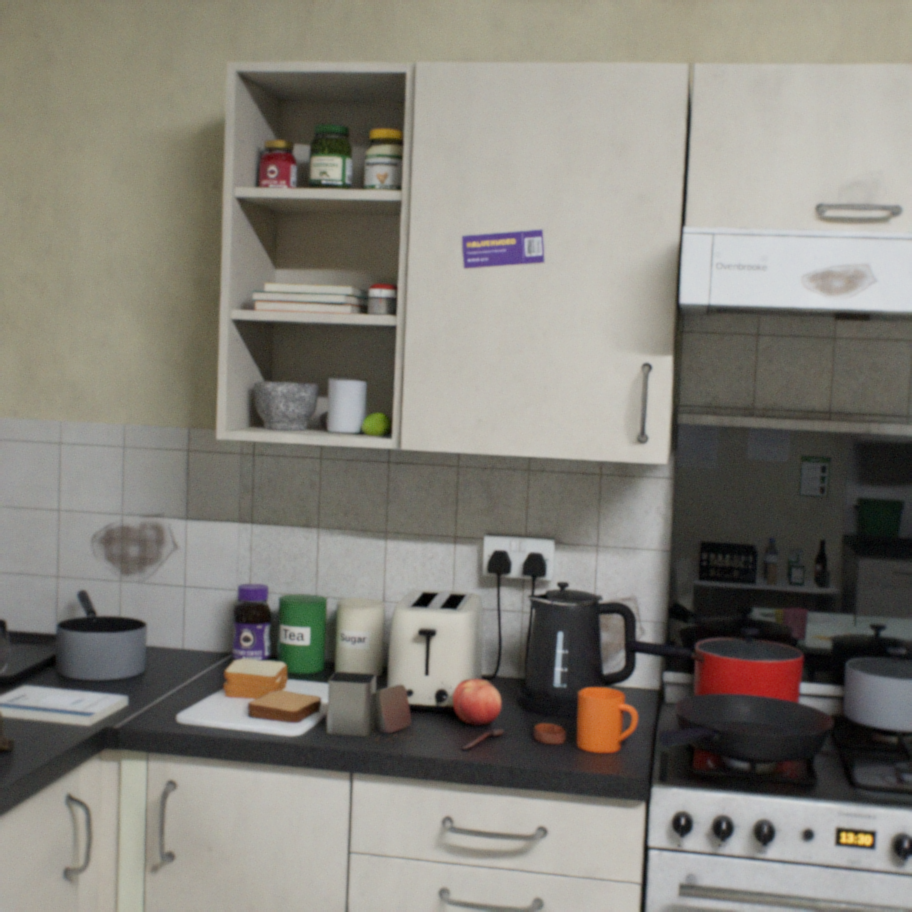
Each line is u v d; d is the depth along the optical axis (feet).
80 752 7.315
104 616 9.173
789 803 7.029
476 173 8.018
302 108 9.186
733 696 7.975
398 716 7.798
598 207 7.906
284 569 9.480
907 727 7.910
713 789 7.119
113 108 9.491
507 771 7.235
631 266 7.897
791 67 7.662
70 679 8.652
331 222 9.206
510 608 9.215
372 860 7.473
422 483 9.262
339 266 9.218
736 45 8.720
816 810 7.007
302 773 7.509
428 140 8.054
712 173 7.779
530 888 7.325
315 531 9.420
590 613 8.342
